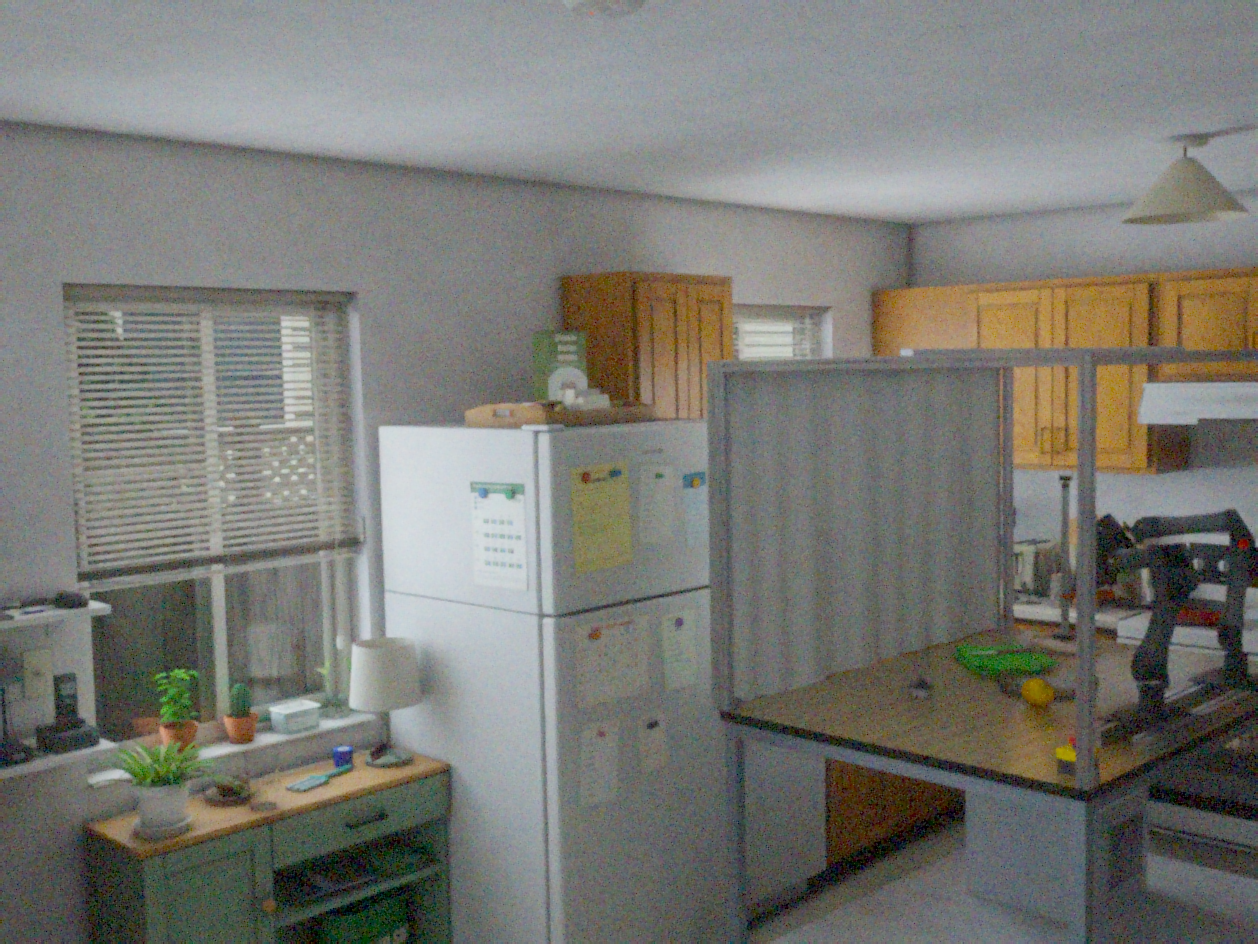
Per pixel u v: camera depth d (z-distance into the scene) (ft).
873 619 13.725
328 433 12.806
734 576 12.213
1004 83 9.777
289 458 12.521
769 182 14.853
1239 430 16.720
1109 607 16.582
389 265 13.091
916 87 9.857
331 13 7.502
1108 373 16.718
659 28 7.983
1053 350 11.915
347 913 12.818
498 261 14.083
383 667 12.235
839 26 8.022
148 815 10.645
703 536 12.765
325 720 12.959
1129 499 17.739
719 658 12.007
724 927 13.233
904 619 14.238
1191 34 8.400
